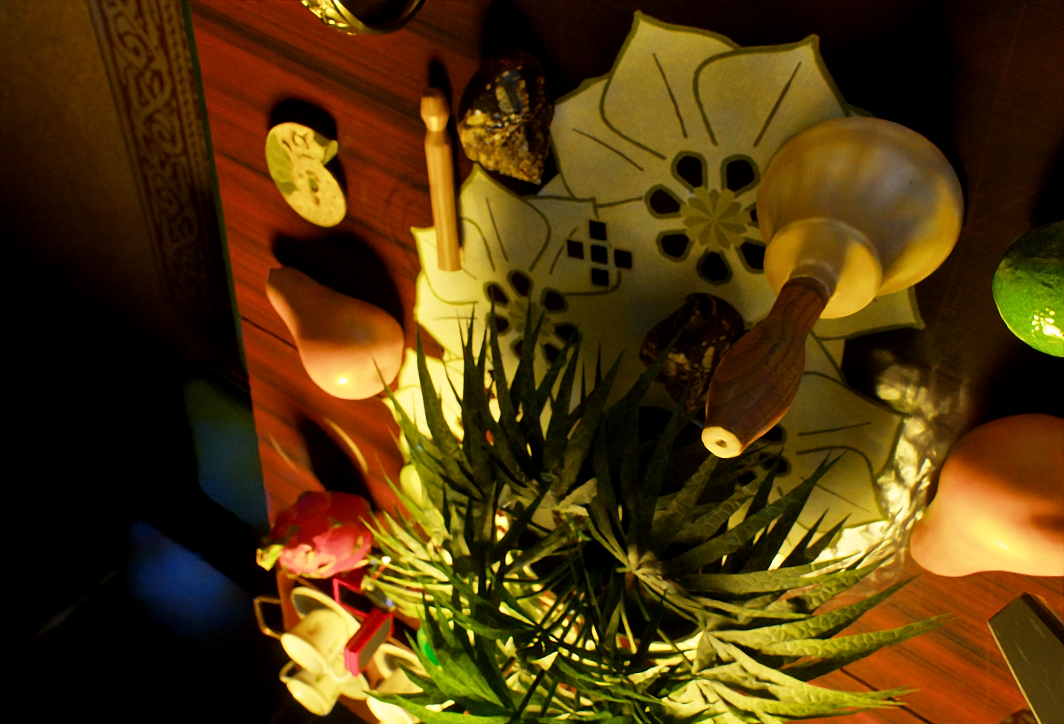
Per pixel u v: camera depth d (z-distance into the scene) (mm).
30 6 1558
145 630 4087
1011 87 290
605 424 353
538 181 379
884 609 475
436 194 440
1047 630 285
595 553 431
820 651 366
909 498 418
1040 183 303
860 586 474
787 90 328
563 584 486
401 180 470
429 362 559
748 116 342
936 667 481
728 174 363
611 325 451
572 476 368
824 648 365
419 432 430
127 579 3691
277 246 570
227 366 1243
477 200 447
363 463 694
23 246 2193
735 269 389
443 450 423
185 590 3345
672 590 365
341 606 852
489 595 451
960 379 365
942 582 440
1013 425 331
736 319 398
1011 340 343
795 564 355
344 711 3216
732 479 376
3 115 1841
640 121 368
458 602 374
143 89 1526
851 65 311
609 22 350
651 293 423
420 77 419
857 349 382
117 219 1867
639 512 343
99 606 4270
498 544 378
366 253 525
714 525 330
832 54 312
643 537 347
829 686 544
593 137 386
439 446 424
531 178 379
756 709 402
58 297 2278
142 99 1545
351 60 436
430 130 419
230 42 475
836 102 321
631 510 353
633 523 347
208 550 2898
